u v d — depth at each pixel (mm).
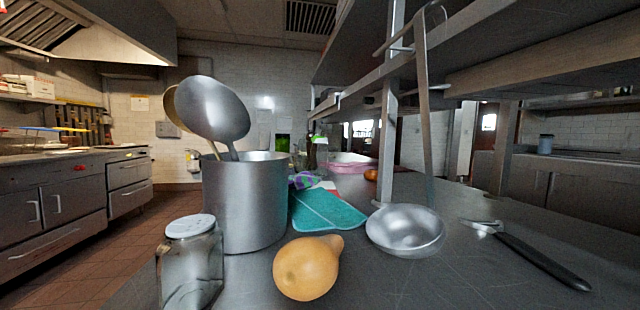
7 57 1544
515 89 379
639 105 1537
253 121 2726
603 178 1246
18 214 963
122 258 1241
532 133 2193
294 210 394
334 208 403
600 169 1259
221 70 2586
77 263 1188
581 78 295
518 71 260
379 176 435
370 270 227
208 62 2549
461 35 228
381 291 197
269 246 271
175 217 1839
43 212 1065
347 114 949
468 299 189
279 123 2792
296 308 176
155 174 2572
